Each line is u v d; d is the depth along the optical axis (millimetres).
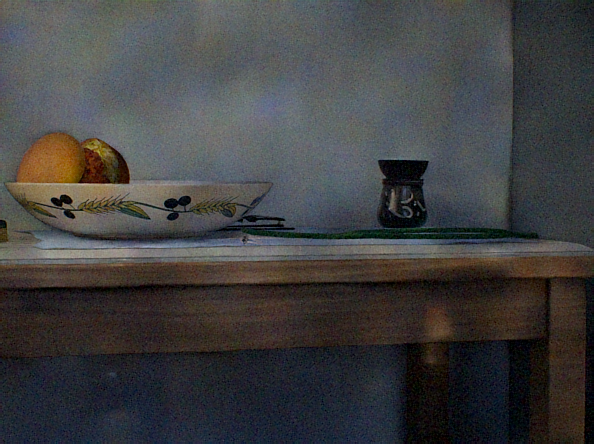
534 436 1564
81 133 1843
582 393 1543
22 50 1815
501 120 2036
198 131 1893
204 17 1890
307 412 1957
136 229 1478
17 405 1829
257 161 1921
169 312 1400
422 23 1991
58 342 1366
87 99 1844
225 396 1918
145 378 1882
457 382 2028
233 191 1480
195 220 1485
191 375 1902
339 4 1951
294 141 1937
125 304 1386
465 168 2021
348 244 1480
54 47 1828
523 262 1487
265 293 1431
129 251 1379
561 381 1534
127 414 1876
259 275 1394
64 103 1835
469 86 2018
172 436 1896
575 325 1537
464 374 2032
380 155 1978
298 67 1935
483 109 2026
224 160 1906
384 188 1870
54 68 1829
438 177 2008
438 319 1494
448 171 2012
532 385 1568
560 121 1876
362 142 1969
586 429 1808
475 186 2027
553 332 1529
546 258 1496
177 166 1886
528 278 1491
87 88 1843
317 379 1960
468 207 2024
